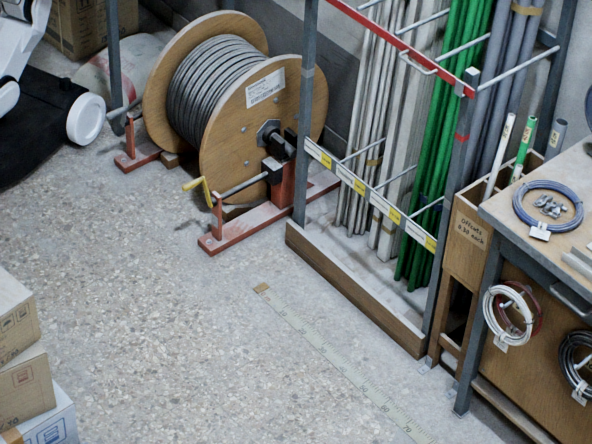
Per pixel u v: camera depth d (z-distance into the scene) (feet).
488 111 10.346
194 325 11.713
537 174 9.402
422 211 10.965
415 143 11.425
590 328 9.015
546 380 9.770
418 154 11.589
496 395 10.498
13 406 8.987
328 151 13.950
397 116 11.393
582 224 8.958
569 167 9.498
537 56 9.825
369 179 12.194
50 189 13.187
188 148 13.635
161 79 12.650
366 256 12.451
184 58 12.683
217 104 12.225
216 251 12.476
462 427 10.873
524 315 9.246
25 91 13.632
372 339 11.688
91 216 12.872
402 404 11.063
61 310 11.763
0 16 13.075
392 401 11.078
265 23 13.939
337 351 11.535
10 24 13.002
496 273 9.624
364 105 11.738
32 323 8.762
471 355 10.381
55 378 11.072
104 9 15.039
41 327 11.567
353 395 11.123
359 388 11.184
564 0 9.686
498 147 10.543
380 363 11.449
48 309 11.762
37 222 12.752
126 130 13.289
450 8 10.105
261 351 11.496
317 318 11.873
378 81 11.370
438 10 10.443
